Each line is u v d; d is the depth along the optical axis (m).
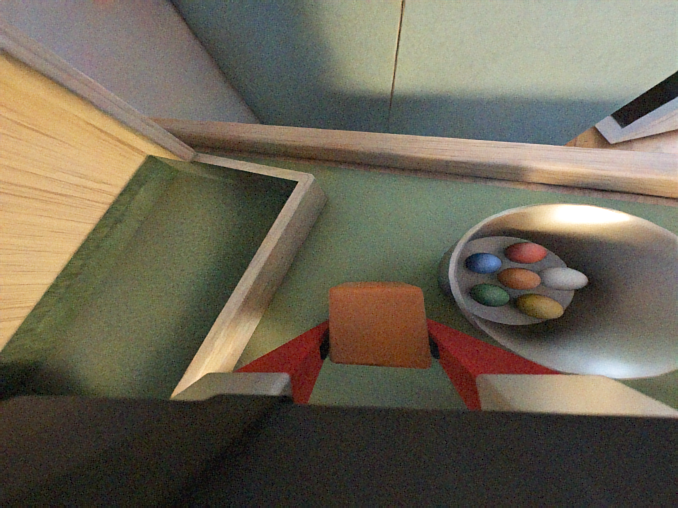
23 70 0.060
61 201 0.093
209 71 0.204
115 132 0.093
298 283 0.113
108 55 0.140
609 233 0.070
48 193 0.089
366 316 0.064
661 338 0.059
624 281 0.072
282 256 0.099
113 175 0.105
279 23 0.155
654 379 0.078
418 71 0.166
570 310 0.083
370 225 0.114
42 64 0.058
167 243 0.126
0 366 0.105
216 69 0.209
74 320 0.124
